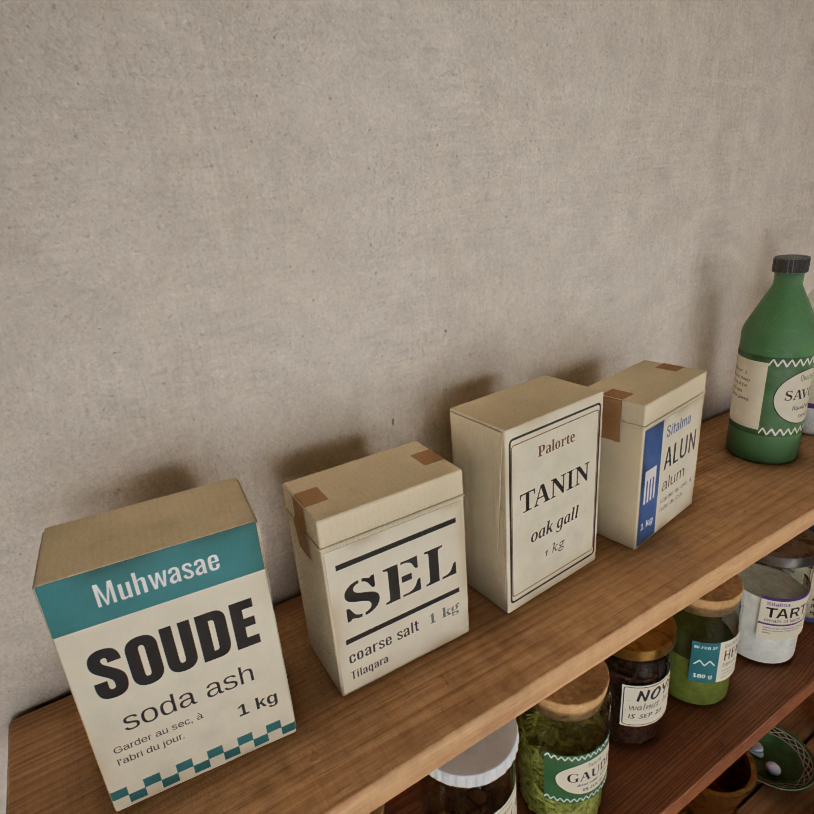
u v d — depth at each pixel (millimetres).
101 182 380
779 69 704
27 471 403
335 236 473
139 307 412
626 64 581
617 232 640
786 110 734
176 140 396
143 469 444
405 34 458
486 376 598
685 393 557
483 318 575
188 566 337
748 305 810
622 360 703
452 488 429
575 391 500
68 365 399
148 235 402
